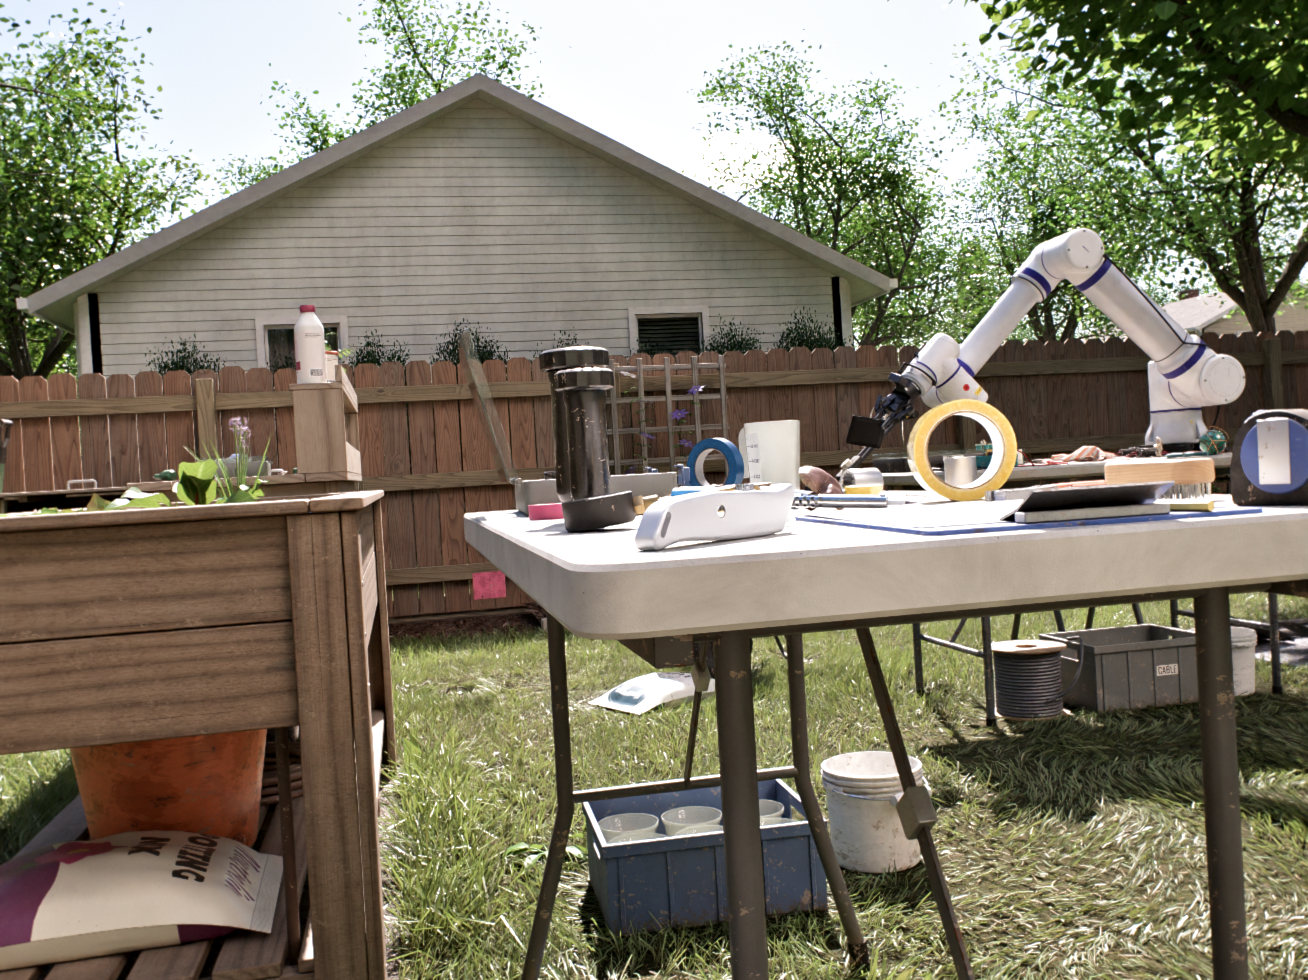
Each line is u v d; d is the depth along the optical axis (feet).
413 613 22.033
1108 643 12.233
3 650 4.790
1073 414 25.022
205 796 6.317
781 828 6.627
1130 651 11.241
